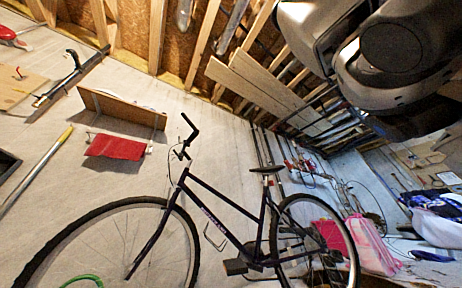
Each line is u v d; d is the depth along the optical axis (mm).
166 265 811
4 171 646
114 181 878
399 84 177
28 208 639
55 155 784
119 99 953
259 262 610
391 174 3469
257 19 1240
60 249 440
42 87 919
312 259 728
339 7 247
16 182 657
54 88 861
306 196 842
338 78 250
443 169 2840
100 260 680
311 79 2127
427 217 1715
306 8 287
